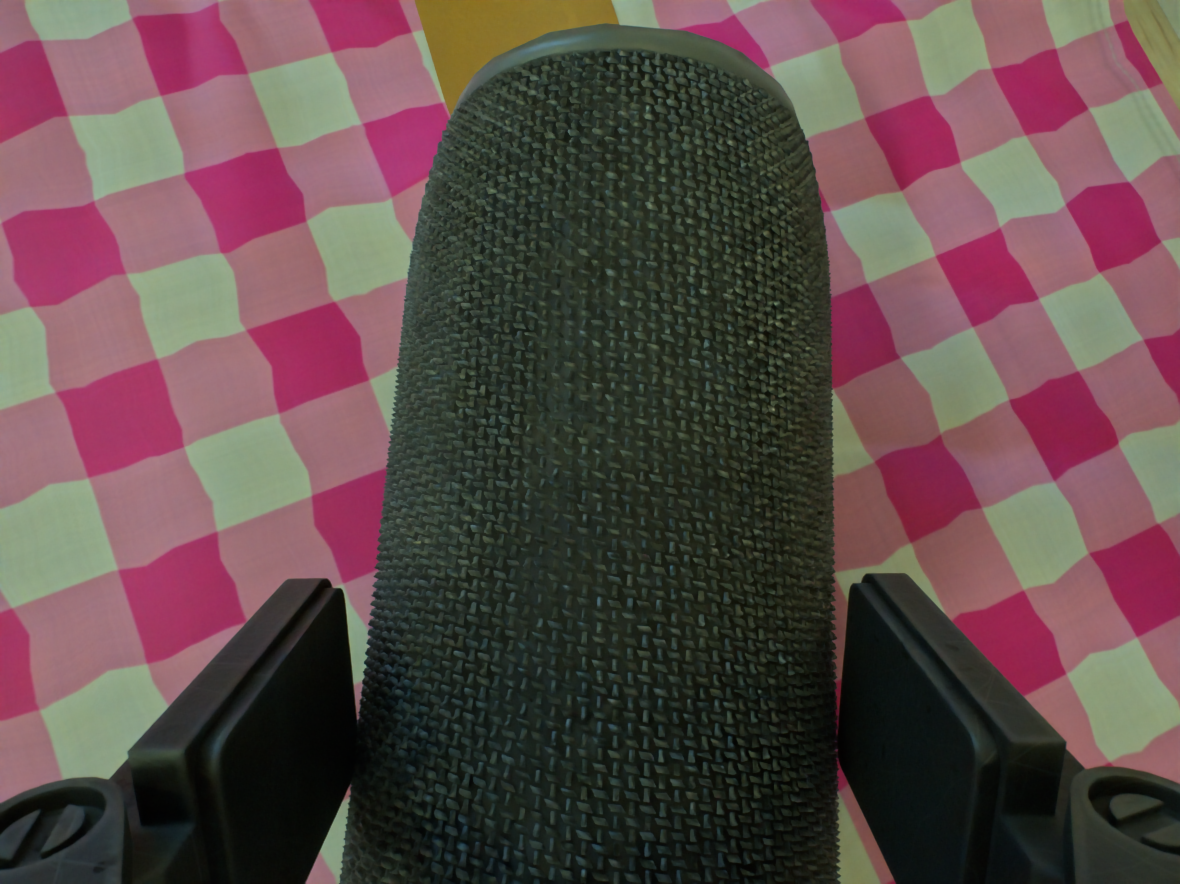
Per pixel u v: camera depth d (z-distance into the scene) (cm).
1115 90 20.8
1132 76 20.9
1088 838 6.3
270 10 18.4
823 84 19.4
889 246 19.1
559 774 8.9
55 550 15.5
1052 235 19.7
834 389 18.2
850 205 19.2
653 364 9.9
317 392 16.7
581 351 9.9
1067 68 20.7
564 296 10.1
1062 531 18.1
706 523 9.6
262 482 16.2
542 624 9.2
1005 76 20.4
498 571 9.5
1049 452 18.5
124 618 15.4
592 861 8.6
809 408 11.1
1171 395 19.2
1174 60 21.3
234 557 15.9
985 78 20.4
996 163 19.9
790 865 9.4
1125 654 17.7
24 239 16.7
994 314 19.0
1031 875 6.8
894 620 9.5
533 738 8.9
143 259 16.9
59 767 14.8
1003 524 18.0
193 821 7.2
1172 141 20.6
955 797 7.7
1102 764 17.1
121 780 7.8
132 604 15.5
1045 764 7.1
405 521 10.7
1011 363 18.8
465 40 18.7
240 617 15.7
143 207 17.1
